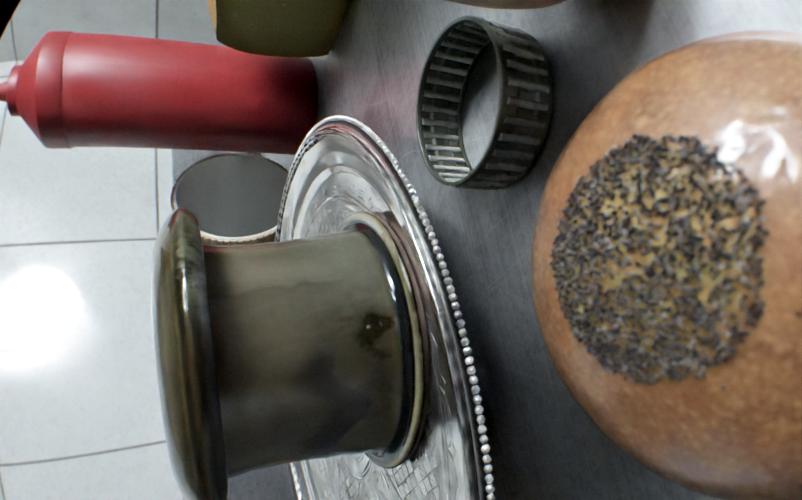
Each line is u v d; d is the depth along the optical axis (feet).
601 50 0.406
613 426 0.274
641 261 0.224
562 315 0.282
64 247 1.616
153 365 1.674
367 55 0.847
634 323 0.228
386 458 0.642
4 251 1.482
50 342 1.499
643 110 0.240
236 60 1.013
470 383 0.431
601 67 0.407
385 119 0.795
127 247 1.748
